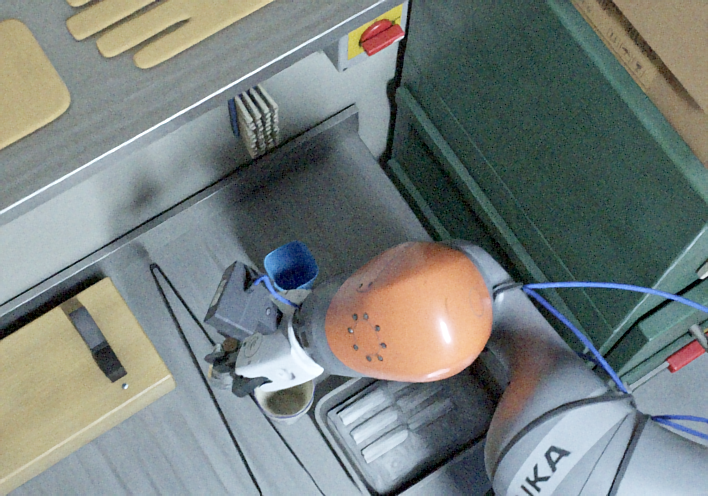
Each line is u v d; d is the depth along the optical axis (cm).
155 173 155.1
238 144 162.4
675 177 113.8
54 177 96.0
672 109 111.4
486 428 164.3
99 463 162.9
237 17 100.7
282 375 124.2
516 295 113.9
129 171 150.2
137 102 98.4
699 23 98.3
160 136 99.6
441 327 104.2
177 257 172.9
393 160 194.0
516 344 112.5
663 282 132.2
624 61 114.3
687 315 152.3
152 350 161.1
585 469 98.0
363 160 178.7
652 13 102.9
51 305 168.1
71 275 163.3
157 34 100.5
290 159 173.4
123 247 165.4
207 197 167.6
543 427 99.9
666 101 111.6
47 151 96.7
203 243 173.7
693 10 98.1
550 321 169.7
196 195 167.5
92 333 159.6
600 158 126.2
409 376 108.0
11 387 158.9
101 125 97.6
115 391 159.1
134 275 171.8
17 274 156.9
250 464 163.4
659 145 113.3
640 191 122.1
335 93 166.7
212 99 99.3
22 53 98.9
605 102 118.3
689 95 107.4
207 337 168.9
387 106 182.5
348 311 110.3
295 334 120.7
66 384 159.3
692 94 103.7
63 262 162.2
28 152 96.7
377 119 184.7
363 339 109.1
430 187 186.0
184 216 168.6
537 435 99.8
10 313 162.2
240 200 175.7
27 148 96.8
